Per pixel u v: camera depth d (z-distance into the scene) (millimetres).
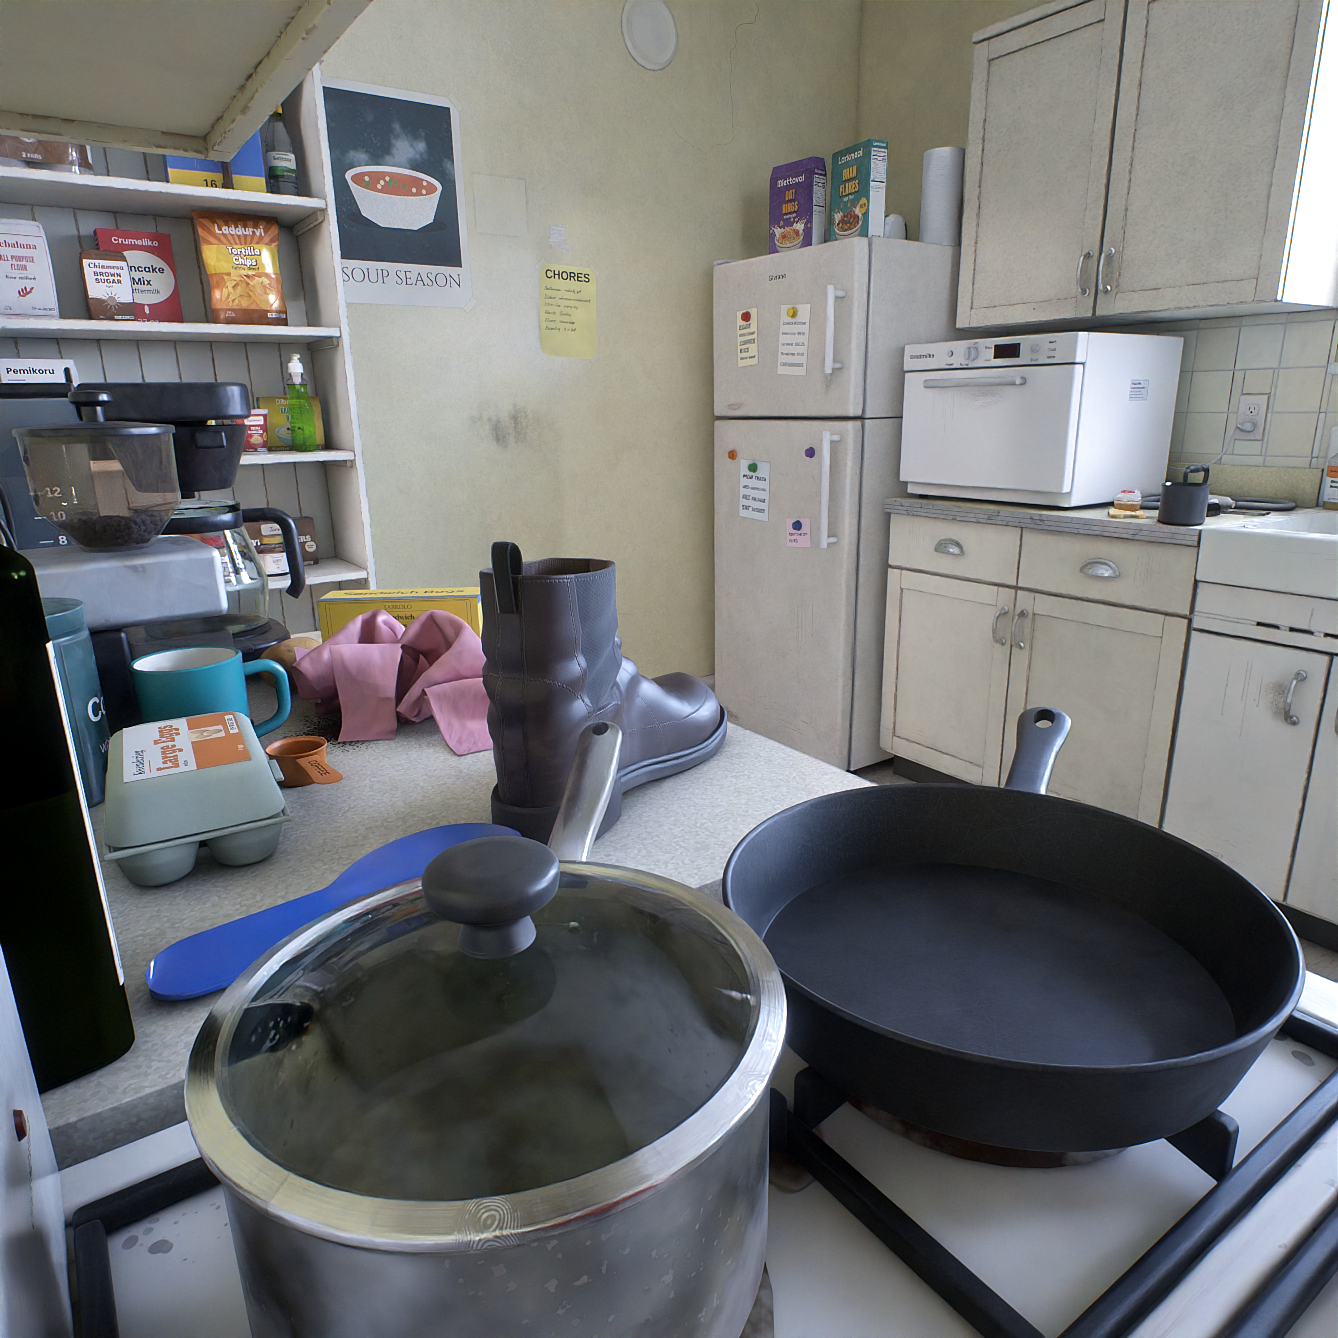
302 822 669
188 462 960
